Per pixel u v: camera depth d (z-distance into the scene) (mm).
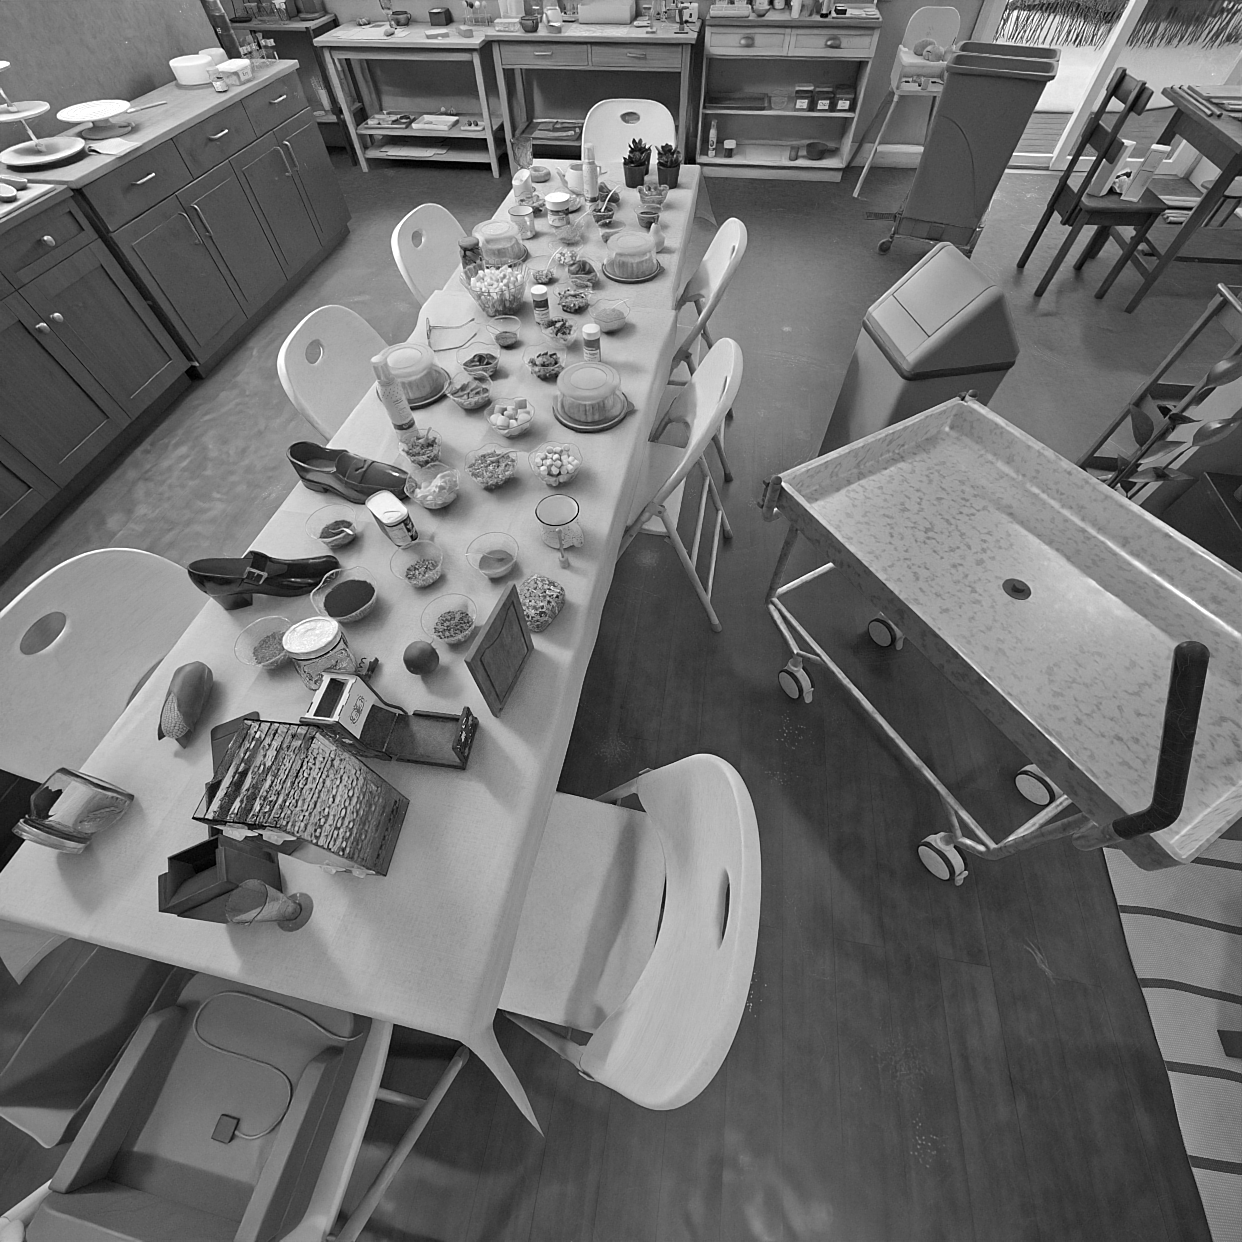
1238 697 1012
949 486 1334
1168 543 1129
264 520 2272
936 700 1769
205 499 2347
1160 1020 1293
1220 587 1084
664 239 1932
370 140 4705
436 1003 736
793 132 4235
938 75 3704
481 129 4181
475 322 1573
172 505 2330
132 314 2447
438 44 3723
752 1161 1176
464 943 774
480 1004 751
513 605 903
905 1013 1315
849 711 1752
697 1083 631
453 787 898
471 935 779
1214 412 1598
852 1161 1174
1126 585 1159
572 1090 1246
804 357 2869
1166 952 1369
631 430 1403
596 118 2689
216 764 924
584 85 4228
